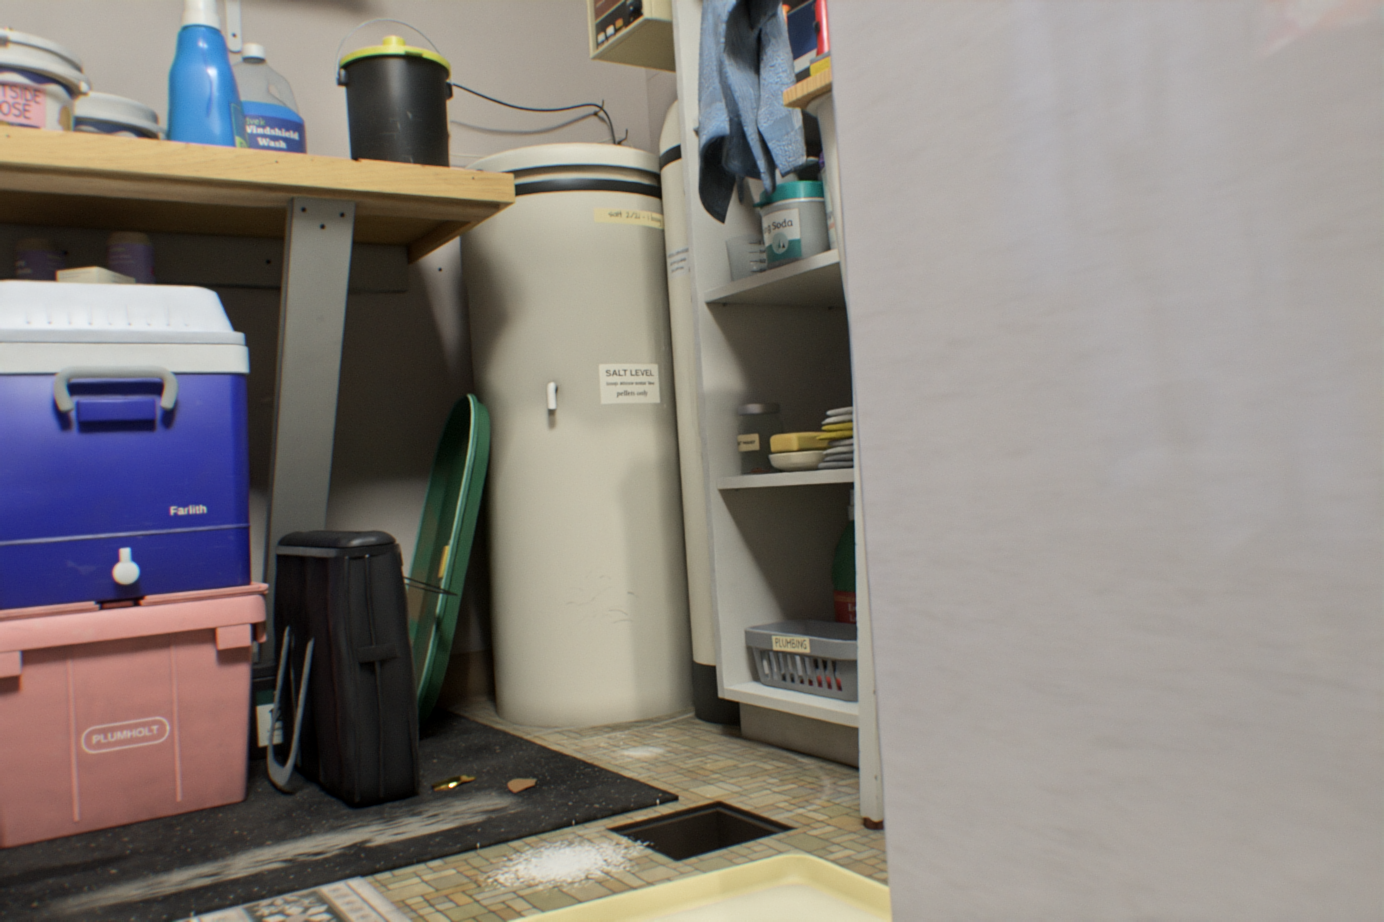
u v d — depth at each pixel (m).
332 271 1.797
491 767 1.736
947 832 0.516
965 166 0.489
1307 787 0.376
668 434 2.123
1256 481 0.386
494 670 2.178
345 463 2.222
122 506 1.543
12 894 1.295
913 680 0.530
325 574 1.642
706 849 1.470
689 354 1.992
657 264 2.125
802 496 1.931
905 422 0.527
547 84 2.504
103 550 1.529
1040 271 0.458
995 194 0.476
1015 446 0.473
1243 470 0.390
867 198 0.542
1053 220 0.452
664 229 2.136
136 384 1.557
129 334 1.555
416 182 1.789
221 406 1.615
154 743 1.571
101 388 1.534
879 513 0.545
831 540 1.959
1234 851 0.398
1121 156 0.424
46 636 1.484
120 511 1.541
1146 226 0.417
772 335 1.916
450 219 1.922
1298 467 0.374
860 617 1.345
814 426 1.953
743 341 1.883
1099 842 0.446
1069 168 0.444
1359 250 0.354
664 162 2.033
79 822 1.524
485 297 2.102
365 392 2.251
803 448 1.718
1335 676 0.366
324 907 1.174
